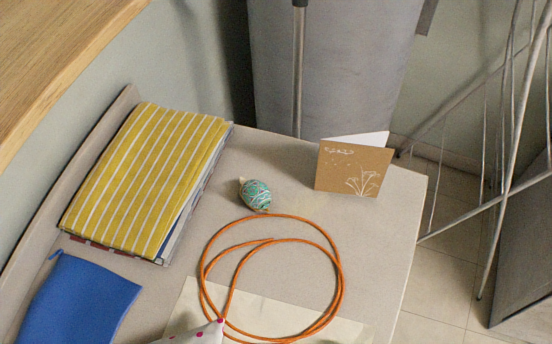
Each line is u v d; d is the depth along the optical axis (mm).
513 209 1497
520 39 1091
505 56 1104
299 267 636
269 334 593
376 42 834
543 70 1147
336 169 625
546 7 509
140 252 628
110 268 655
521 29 1065
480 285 1513
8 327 613
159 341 555
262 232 666
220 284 632
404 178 695
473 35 1140
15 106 280
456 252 1582
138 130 725
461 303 1489
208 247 654
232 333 597
